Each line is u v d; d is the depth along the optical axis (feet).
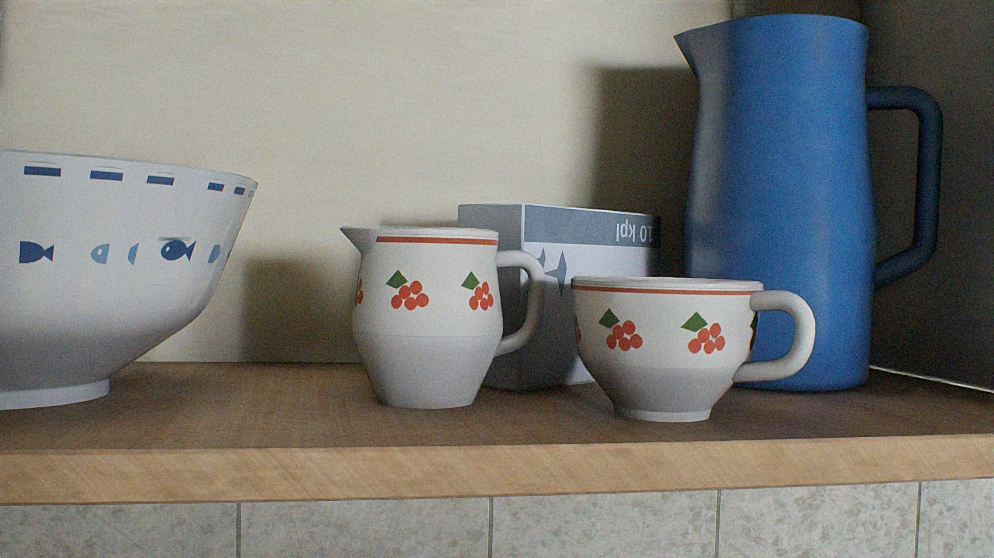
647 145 1.925
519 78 1.867
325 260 1.801
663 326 1.159
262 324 1.781
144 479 0.963
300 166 1.787
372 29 1.806
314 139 1.790
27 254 1.030
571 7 1.885
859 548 2.030
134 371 1.586
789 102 1.517
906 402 1.436
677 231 1.943
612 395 1.250
